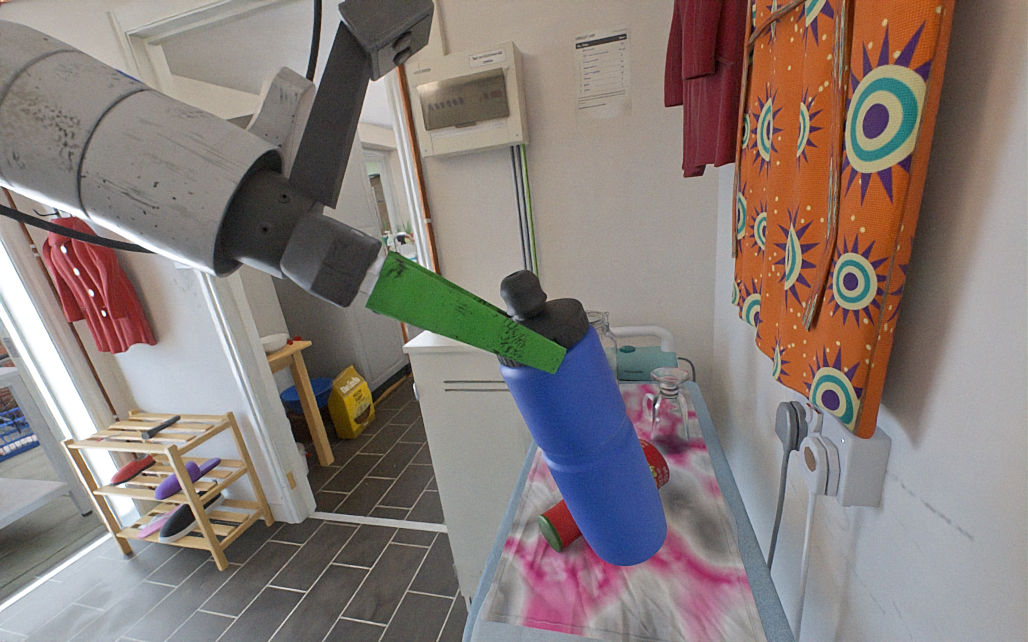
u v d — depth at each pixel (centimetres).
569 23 102.5
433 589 151.6
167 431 197.1
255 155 18.7
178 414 186.8
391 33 19.5
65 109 15.8
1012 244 25.9
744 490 91.5
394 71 115.0
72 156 16.1
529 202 117.2
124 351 168.8
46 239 157.6
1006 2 25.7
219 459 187.2
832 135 33.9
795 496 62.4
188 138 17.3
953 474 31.3
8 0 136.8
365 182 296.2
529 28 105.0
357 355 283.4
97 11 132.7
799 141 39.2
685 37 65.6
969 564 30.1
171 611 155.9
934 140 32.1
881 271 30.7
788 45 41.5
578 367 25.1
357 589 155.5
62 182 16.5
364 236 20.9
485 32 107.7
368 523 188.6
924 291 33.7
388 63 21.9
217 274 20.3
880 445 39.1
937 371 32.6
